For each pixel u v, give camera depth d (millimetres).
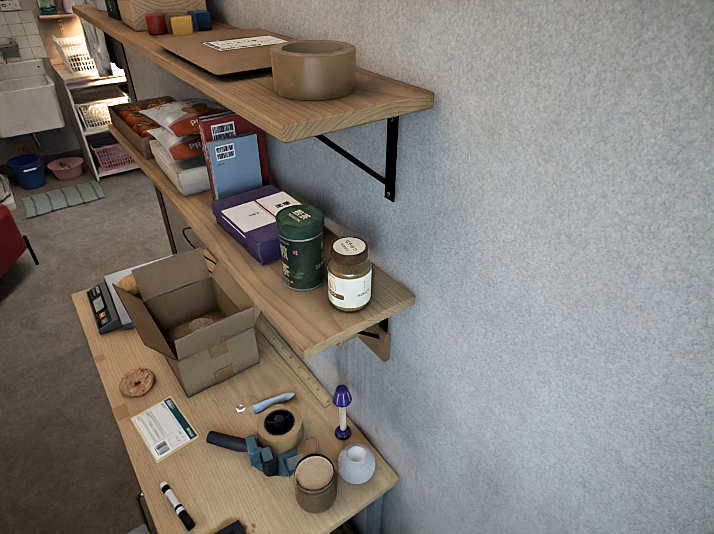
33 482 1838
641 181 434
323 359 1261
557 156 495
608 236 479
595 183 471
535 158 517
